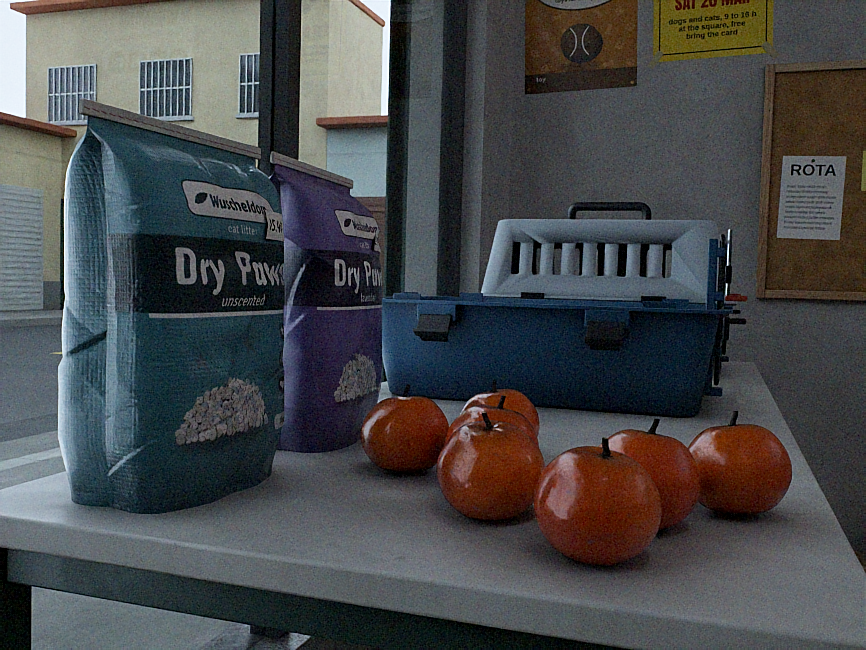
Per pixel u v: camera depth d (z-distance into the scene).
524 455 0.547
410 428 0.664
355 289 0.791
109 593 0.540
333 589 0.469
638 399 1.040
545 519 0.473
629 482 0.463
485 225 2.163
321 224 0.752
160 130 0.597
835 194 2.112
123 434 0.553
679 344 1.009
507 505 0.542
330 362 0.761
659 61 2.249
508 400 0.732
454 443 0.558
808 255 2.138
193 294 0.560
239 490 0.623
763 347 2.193
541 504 0.476
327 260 0.757
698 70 2.220
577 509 0.457
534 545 0.513
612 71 2.289
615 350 1.009
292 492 0.624
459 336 1.103
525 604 0.434
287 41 1.252
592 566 0.477
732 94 2.195
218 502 0.591
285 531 0.527
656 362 1.023
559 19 2.330
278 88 1.260
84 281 0.561
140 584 0.532
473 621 0.444
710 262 1.046
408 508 0.588
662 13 2.241
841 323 2.132
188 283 0.556
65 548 0.529
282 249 0.666
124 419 0.552
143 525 0.532
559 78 2.336
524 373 1.083
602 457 0.482
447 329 1.071
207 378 0.567
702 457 0.580
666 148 2.253
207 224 0.575
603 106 2.302
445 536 0.526
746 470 0.561
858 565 0.492
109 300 0.557
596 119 2.309
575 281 1.565
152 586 0.529
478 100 2.106
